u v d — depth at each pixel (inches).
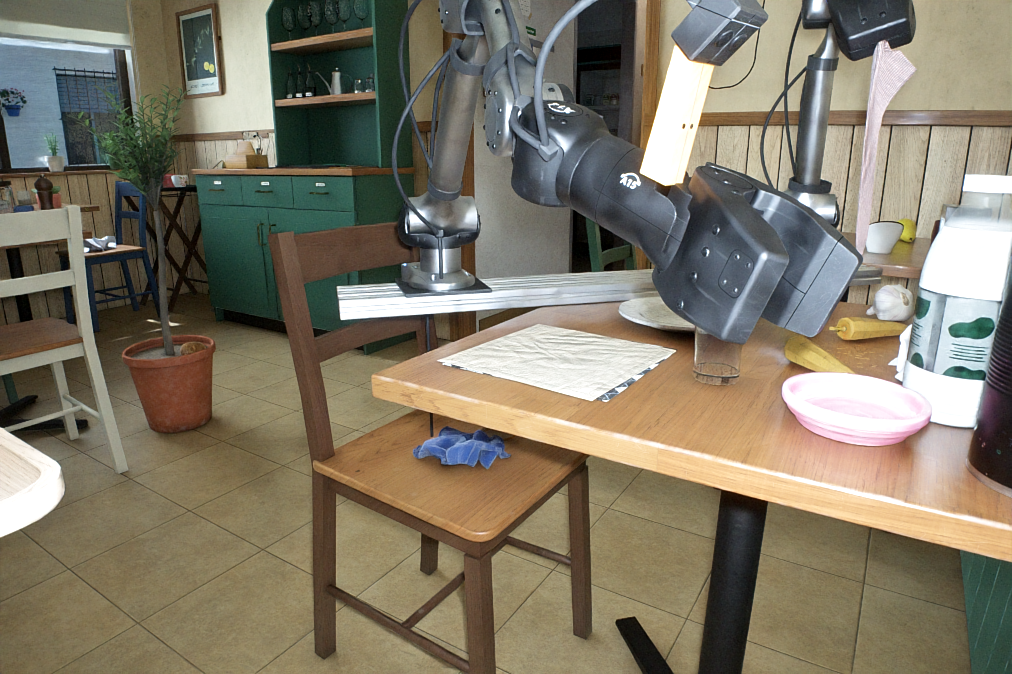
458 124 31.78
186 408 89.08
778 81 90.26
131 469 78.81
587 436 22.16
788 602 55.23
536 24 142.01
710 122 96.13
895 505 17.19
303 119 140.23
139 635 50.80
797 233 16.24
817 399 23.55
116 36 153.97
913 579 57.78
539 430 23.22
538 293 39.40
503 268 145.66
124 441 86.68
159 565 60.01
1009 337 16.98
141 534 64.99
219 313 151.32
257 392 105.55
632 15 187.72
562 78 155.78
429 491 39.53
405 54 121.77
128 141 79.08
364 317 36.66
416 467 42.59
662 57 98.25
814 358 27.12
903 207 85.57
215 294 147.61
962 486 17.78
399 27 119.22
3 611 52.75
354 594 56.58
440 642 50.93
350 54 130.17
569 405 24.01
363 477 41.20
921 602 54.62
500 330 34.32
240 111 154.89
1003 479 17.25
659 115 15.97
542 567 60.58
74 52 330.67
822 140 42.76
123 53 159.28
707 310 14.96
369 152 133.65
